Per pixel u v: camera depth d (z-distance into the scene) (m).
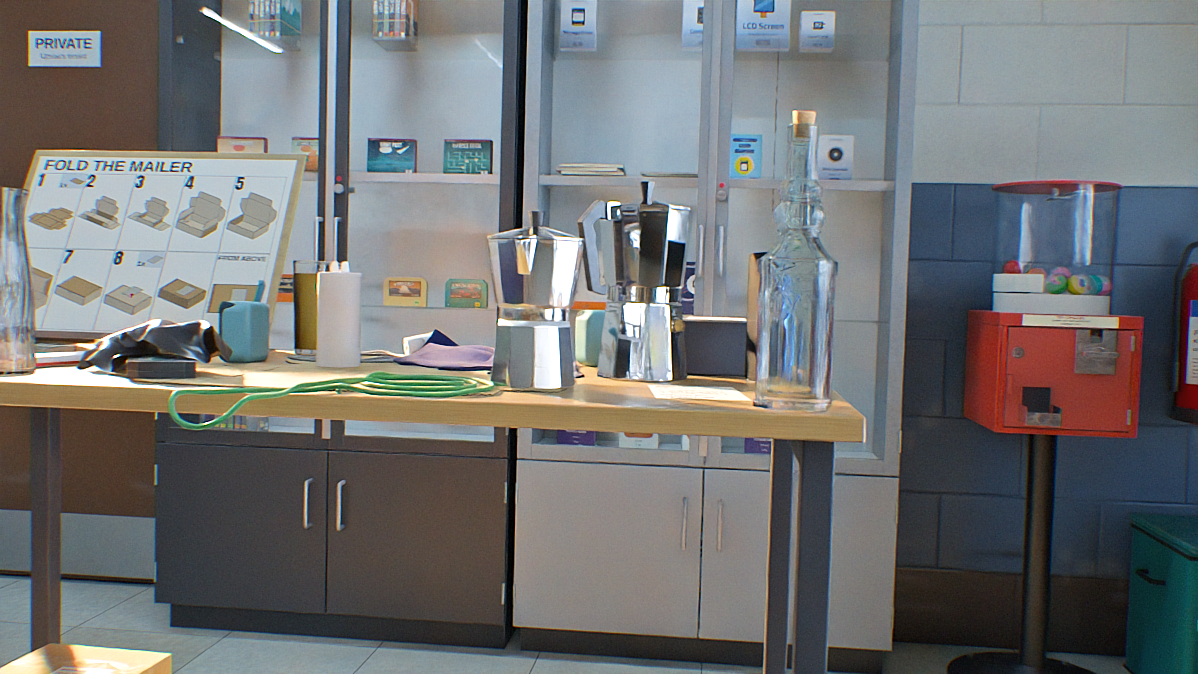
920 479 2.751
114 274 1.567
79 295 1.558
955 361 2.727
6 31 3.064
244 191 1.604
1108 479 2.698
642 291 1.299
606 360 1.320
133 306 1.542
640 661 2.583
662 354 1.300
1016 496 2.728
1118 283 2.672
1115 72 2.650
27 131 3.071
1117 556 2.704
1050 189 2.456
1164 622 2.419
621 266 1.304
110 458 3.089
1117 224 2.667
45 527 1.657
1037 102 2.674
